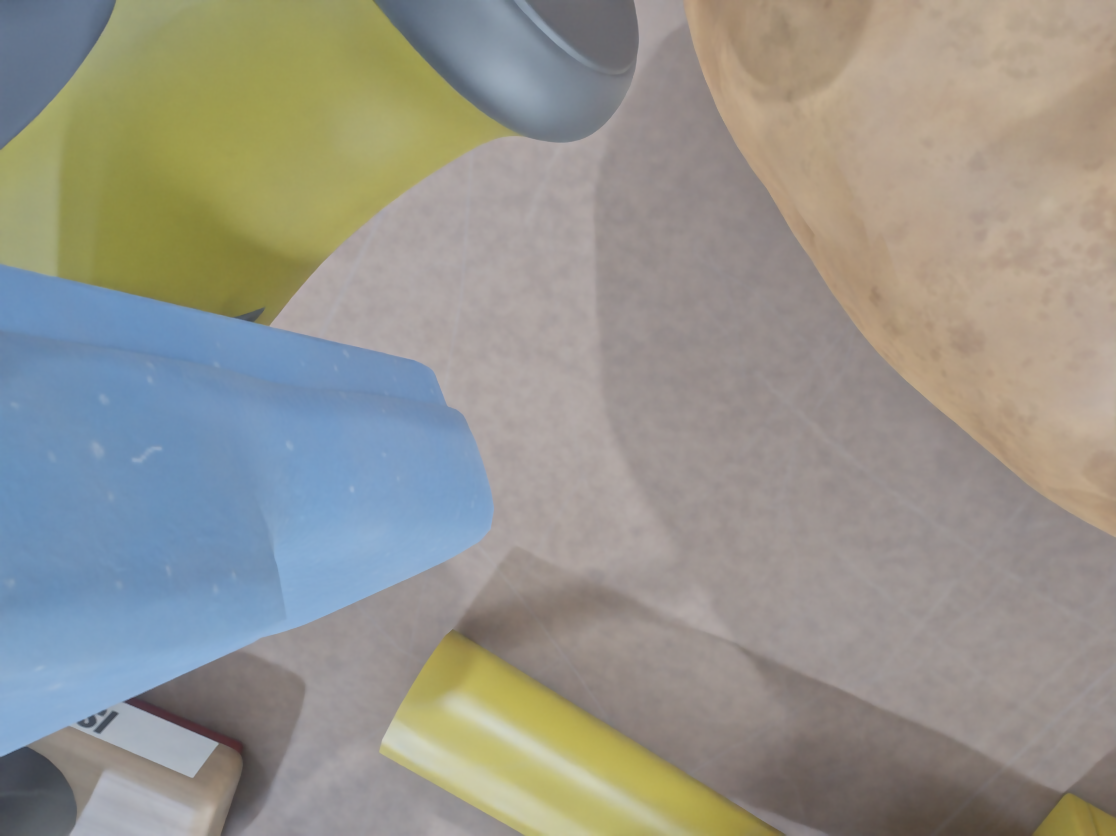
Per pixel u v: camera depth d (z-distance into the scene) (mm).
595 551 164
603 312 153
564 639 169
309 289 159
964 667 161
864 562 158
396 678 176
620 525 162
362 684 177
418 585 170
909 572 158
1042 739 162
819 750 168
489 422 161
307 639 176
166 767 170
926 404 150
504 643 171
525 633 170
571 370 156
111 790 169
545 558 166
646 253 150
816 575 160
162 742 174
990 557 155
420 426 61
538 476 162
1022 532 153
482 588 169
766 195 145
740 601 163
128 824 171
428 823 183
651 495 160
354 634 174
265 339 51
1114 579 153
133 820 170
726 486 158
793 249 147
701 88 143
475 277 155
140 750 170
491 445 162
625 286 152
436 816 182
